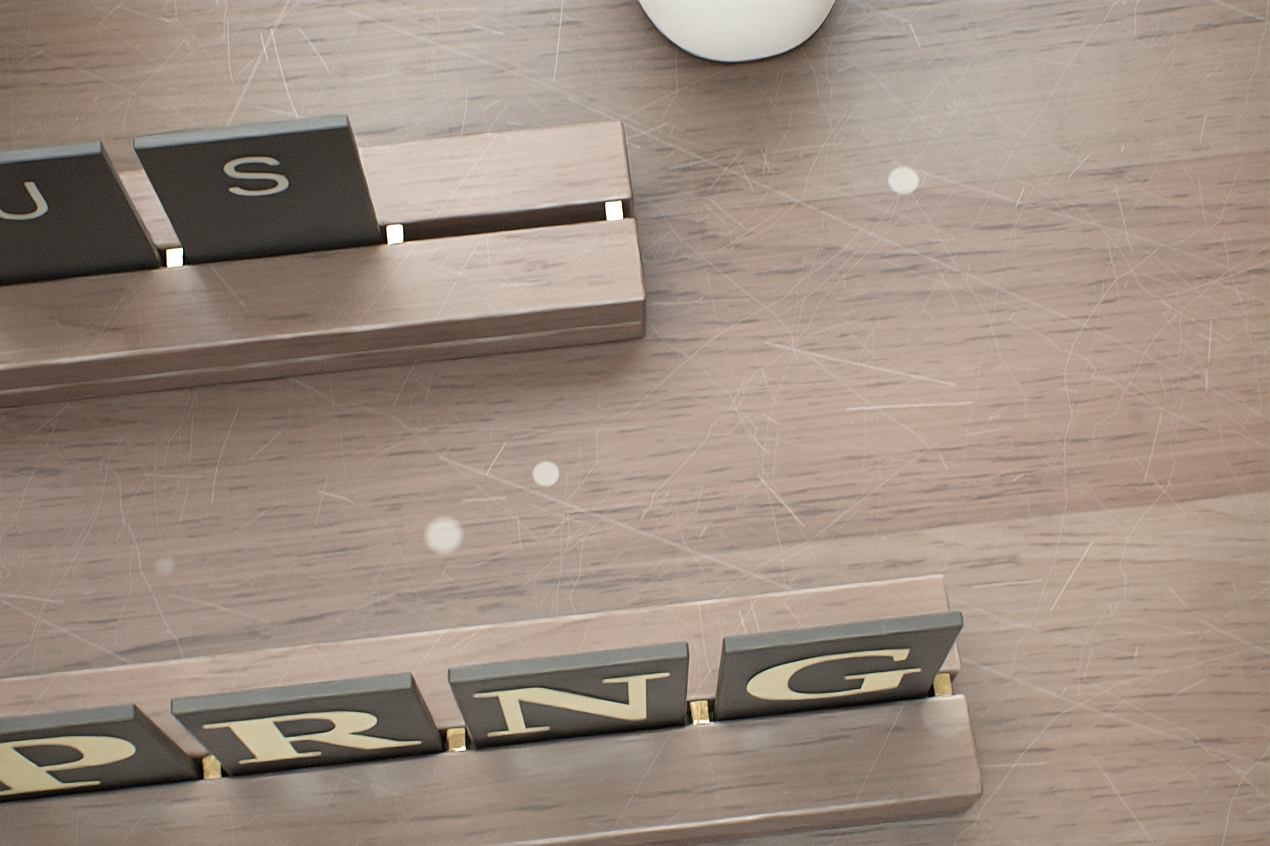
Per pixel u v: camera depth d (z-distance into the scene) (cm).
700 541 55.3
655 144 60.1
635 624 51.5
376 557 55.3
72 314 55.3
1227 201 59.0
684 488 55.9
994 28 61.4
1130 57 60.9
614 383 57.2
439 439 56.6
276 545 55.5
